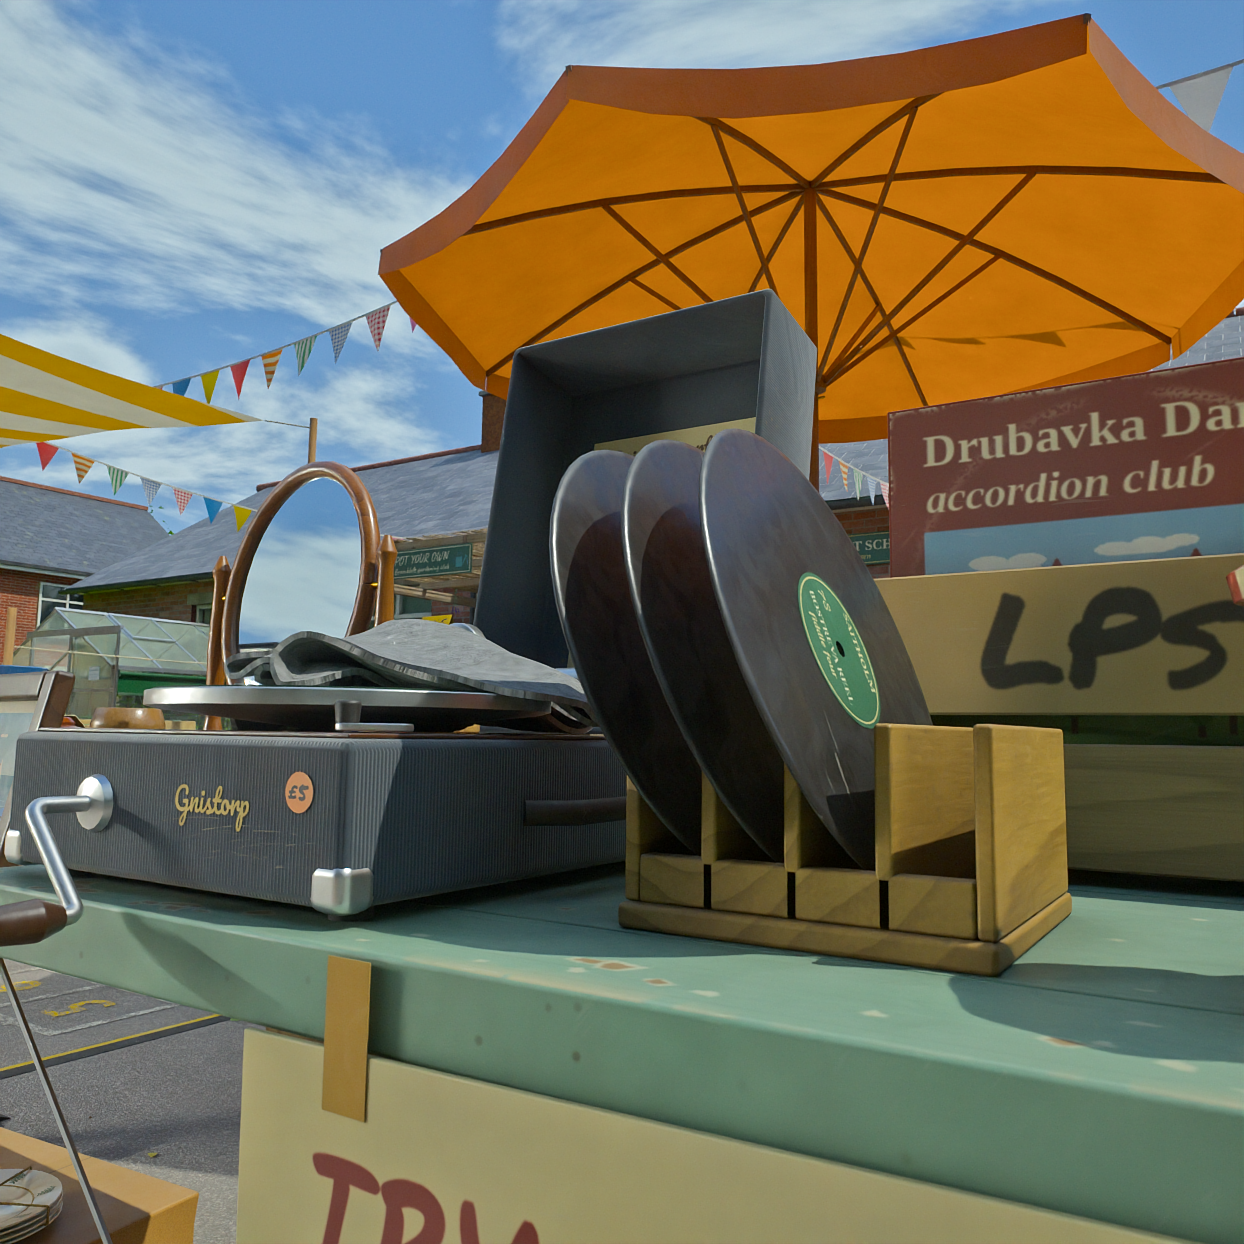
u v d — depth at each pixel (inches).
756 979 14.79
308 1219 15.97
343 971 16.08
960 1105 11.20
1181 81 137.02
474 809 20.82
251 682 47.79
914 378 153.80
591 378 42.54
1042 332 135.69
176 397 198.63
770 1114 12.36
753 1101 12.49
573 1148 13.52
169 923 18.99
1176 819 23.65
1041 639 25.67
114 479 347.32
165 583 574.08
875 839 16.39
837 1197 11.58
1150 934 18.60
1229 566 23.61
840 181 118.93
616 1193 13.11
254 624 48.73
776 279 138.39
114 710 51.63
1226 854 23.04
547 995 14.28
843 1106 11.89
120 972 19.65
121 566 646.80
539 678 25.81
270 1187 16.50
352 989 15.94
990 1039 11.97
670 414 41.25
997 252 125.59
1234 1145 9.81
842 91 75.53
